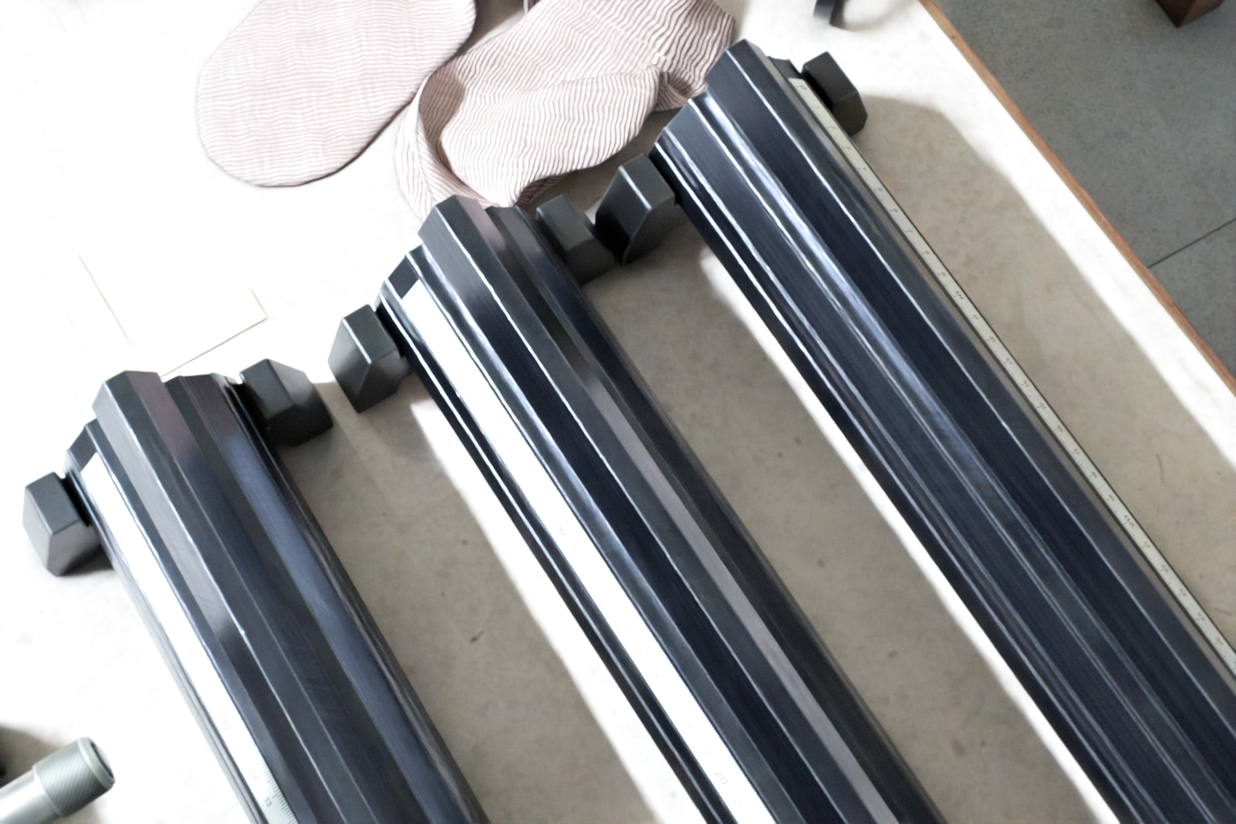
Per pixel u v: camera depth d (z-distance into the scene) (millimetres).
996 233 710
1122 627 575
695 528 586
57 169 707
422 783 576
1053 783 640
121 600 652
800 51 734
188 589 588
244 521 596
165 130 714
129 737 636
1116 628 577
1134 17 1759
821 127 647
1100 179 1701
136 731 637
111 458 602
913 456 618
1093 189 1697
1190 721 566
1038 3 1761
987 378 592
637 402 622
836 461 677
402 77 720
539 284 627
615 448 583
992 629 614
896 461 622
